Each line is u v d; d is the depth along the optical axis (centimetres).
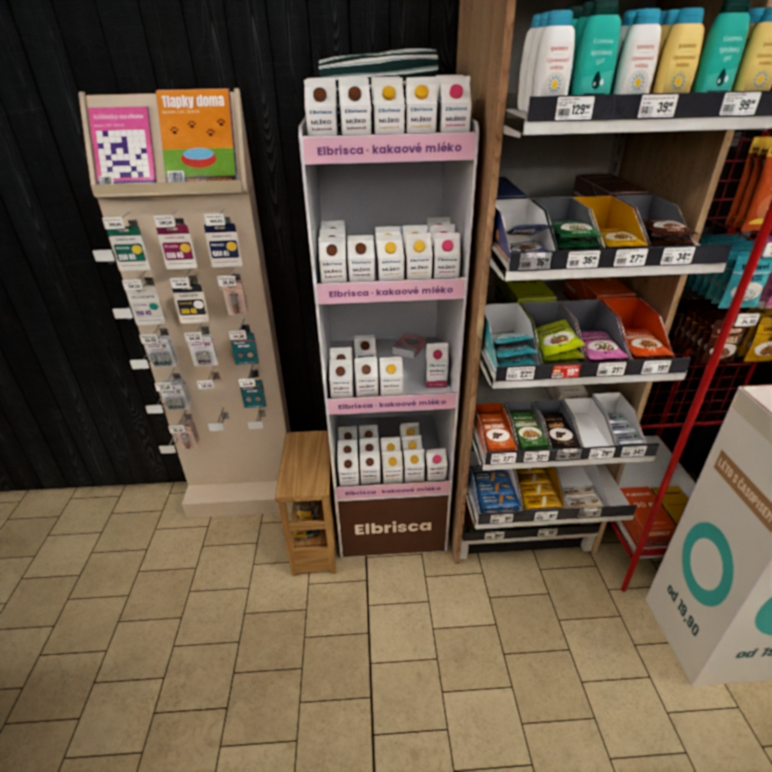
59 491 234.1
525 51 104.1
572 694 157.3
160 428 219.7
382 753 145.0
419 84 118.4
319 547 187.1
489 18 114.4
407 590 188.4
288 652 169.8
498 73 109.6
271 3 141.9
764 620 140.0
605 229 127.7
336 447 197.3
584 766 141.6
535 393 178.2
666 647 169.0
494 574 193.4
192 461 216.2
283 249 180.1
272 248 179.7
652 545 180.5
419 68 128.7
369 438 185.4
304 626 177.3
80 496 231.2
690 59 97.2
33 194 165.3
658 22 94.4
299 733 149.6
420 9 144.7
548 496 167.2
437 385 169.8
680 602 162.4
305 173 123.2
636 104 99.2
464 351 159.9
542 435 152.6
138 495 231.1
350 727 150.7
